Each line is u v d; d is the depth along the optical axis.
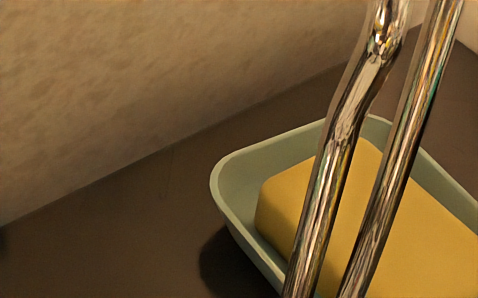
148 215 0.397
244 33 0.455
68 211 0.394
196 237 0.392
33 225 0.387
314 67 0.510
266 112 0.446
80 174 0.436
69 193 0.402
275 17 0.463
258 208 0.381
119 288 0.371
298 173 0.379
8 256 0.375
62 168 0.426
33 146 0.406
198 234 0.394
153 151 0.461
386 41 0.118
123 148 0.446
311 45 0.496
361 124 0.137
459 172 0.435
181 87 0.448
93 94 0.412
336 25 0.500
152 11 0.406
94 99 0.414
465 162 0.440
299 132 0.407
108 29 0.396
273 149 0.403
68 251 0.380
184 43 0.431
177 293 0.373
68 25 0.380
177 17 0.418
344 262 0.355
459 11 0.144
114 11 0.392
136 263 0.380
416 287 0.349
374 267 0.180
